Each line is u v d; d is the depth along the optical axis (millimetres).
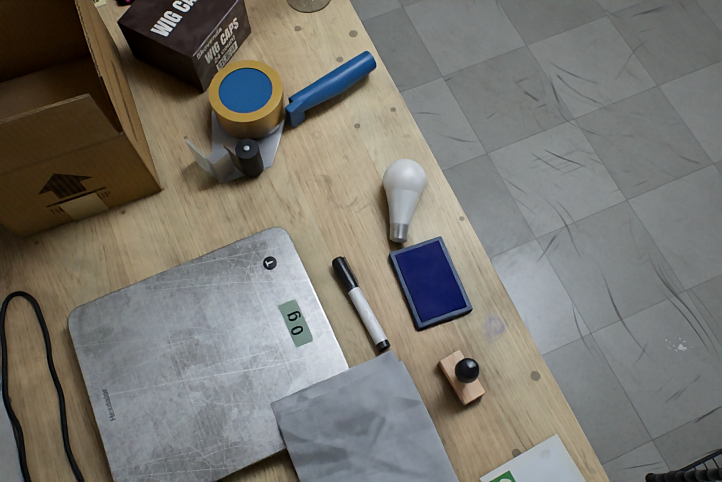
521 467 765
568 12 2142
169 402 768
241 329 800
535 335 1745
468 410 793
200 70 923
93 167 795
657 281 1800
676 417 1666
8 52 921
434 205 894
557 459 768
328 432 753
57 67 975
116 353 790
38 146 718
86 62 978
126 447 749
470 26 2123
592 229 1858
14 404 797
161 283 822
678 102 2013
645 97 2020
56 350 822
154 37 901
